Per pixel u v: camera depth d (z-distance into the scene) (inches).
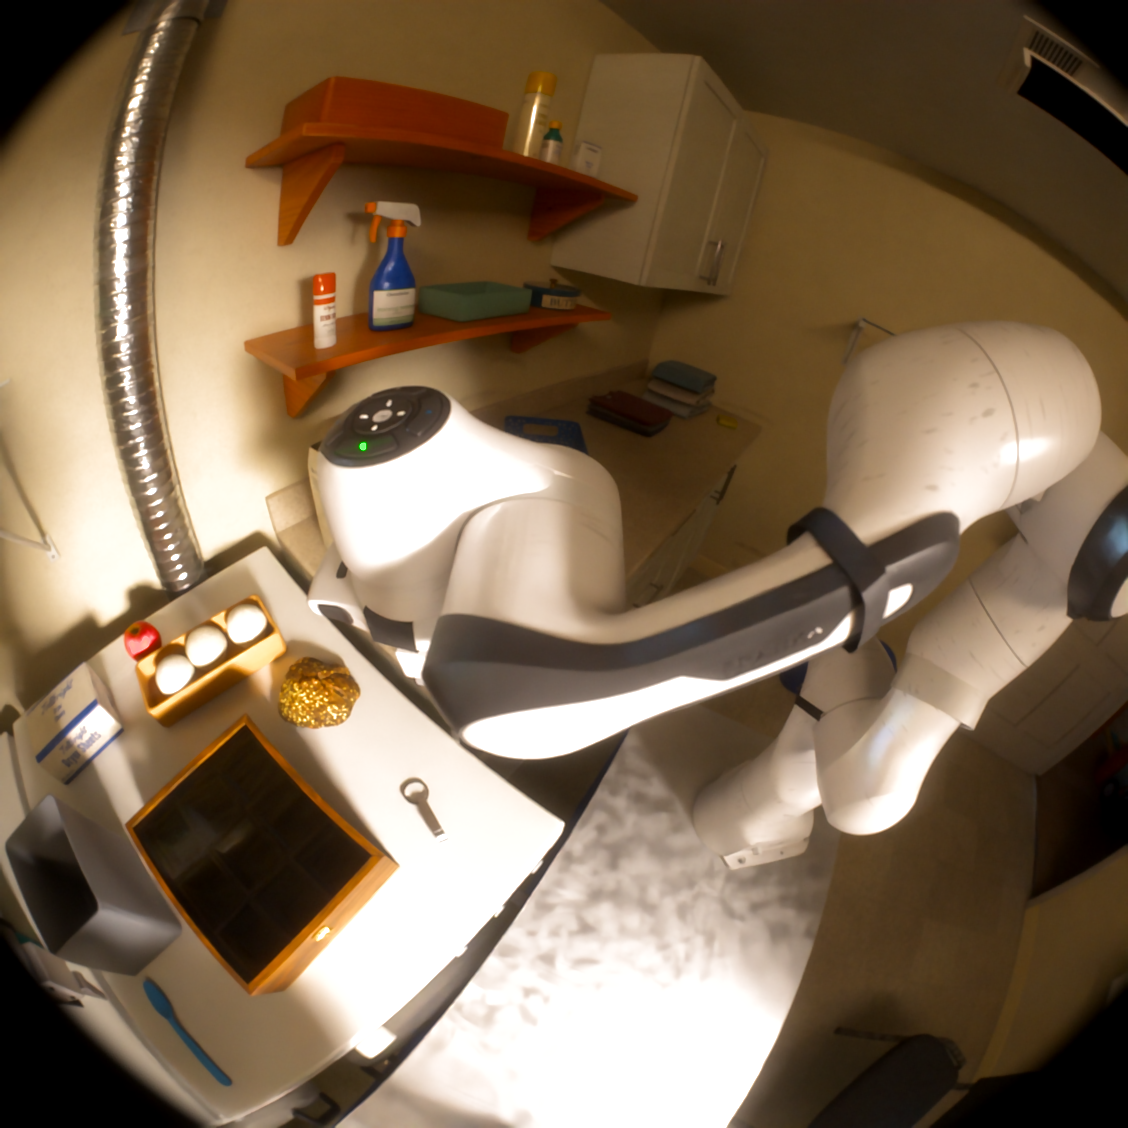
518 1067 9.64
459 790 17.96
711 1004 13.49
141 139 5.84
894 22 9.41
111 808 9.70
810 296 57.80
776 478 76.11
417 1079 7.67
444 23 15.21
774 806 17.76
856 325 55.71
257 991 5.90
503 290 34.46
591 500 9.10
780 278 59.00
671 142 29.93
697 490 48.89
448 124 17.29
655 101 27.88
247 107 11.07
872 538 5.58
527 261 40.77
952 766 60.28
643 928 17.46
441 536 8.87
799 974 14.59
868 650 16.24
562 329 41.83
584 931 17.03
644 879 19.92
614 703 6.53
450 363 40.29
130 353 12.73
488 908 13.78
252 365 23.30
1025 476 5.48
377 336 23.91
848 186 44.54
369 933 11.44
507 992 13.46
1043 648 8.68
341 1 8.54
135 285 11.06
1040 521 7.27
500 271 38.63
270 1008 6.54
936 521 5.28
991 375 5.23
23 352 7.25
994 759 61.02
